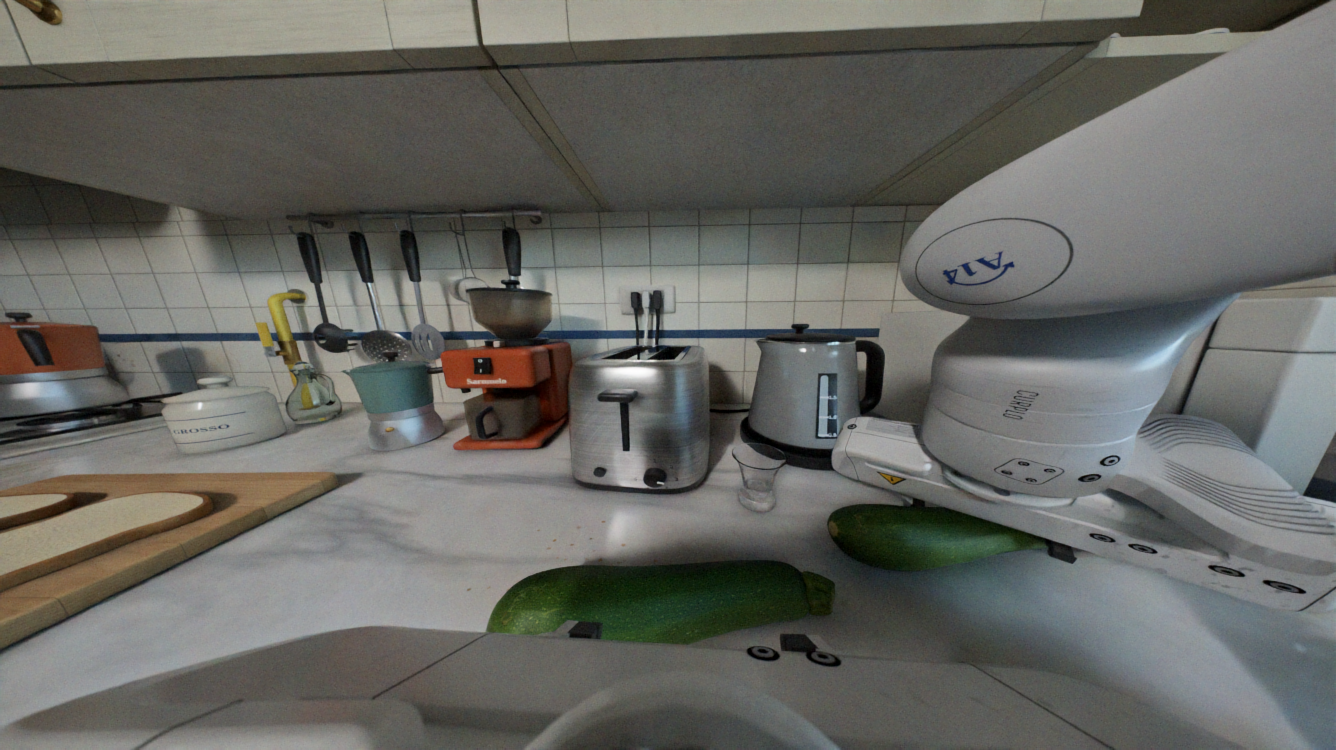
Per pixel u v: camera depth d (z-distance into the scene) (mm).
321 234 557
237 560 212
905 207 513
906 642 155
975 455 147
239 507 249
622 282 557
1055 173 71
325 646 64
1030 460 131
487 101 264
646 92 256
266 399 430
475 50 216
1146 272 68
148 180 403
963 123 300
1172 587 185
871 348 396
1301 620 164
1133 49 223
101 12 215
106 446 415
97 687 138
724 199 482
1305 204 51
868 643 154
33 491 276
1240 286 63
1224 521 103
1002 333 129
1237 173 54
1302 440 165
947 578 193
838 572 198
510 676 57
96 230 570
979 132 314
